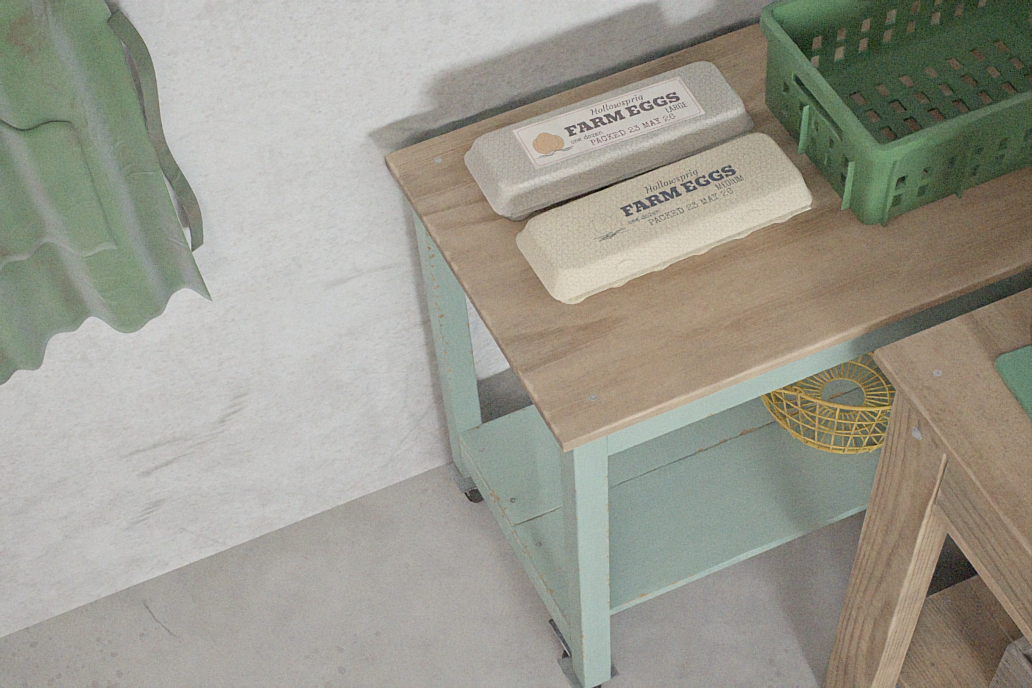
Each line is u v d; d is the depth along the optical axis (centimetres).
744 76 209.5
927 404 176.2
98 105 181.8
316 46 194.3
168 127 194.8
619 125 197.0
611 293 192.8
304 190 212.5
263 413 246.4
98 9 171.6
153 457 243.9
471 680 257.6
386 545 270.5
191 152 199.4
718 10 217.7
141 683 259.6
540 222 189.9
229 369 235.0
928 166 190.6
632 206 190.6
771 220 192.6
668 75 200.8
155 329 221.9
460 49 204.2
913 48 210.3
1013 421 174.7
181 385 233.4
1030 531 167.9
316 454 260.5
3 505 238.4
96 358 221.6
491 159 195.1
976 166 199.9
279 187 210.3
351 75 200.2
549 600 241.7
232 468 254.2
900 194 198.1
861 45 211.4
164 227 201.4
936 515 189.7
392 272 232.8
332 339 239.2
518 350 189.2
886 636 219.2
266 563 269.7
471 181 202.4
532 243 189.5
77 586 262.3
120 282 201.0
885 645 221.2
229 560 270.3
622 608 238.1
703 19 217.9
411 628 262.6
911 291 191.2
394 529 272.0
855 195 194.2
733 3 217.8
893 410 187.7
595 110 198.4
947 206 197.4
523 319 191.4
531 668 258.2
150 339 223.1
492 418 273.1
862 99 206.7
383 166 215.0
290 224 216.5
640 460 249.5
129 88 181.5
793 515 243.5
